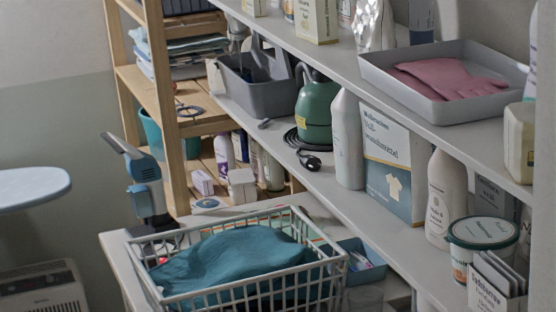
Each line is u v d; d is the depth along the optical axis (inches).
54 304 120.98
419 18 67.89
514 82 60.56
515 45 62.58
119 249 97.34
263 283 78.54
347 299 86.04
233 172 111.66
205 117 102.83
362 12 66.27
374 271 88.17
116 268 93.43
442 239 63.49
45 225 129.35
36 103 122.37
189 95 110.31
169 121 100.47
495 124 54.09
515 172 45.84
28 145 124.09
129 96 125.74
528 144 44.78
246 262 79.75
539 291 43.36
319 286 79.99
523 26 61.13
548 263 42.12
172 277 82.69
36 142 124.38
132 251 81.70
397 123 65.71
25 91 121.17
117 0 109.94
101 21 121.67
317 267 81.28
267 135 86.53
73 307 122.24
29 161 124.98
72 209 130.06
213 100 108.12
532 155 44.98
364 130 71.03
